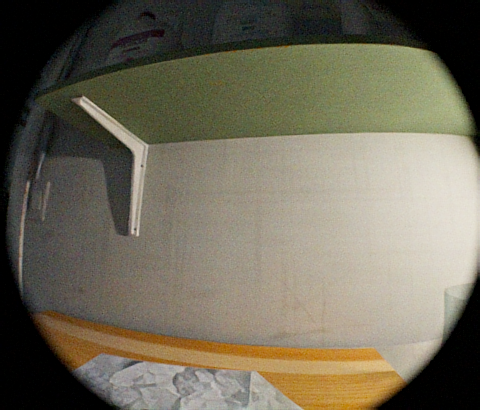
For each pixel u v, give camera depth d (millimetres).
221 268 447
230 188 477
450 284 369
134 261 479
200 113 397
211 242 460
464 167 405
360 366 296
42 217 540
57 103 339
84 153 562
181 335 433
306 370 298
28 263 530
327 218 433
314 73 292
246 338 413
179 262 463
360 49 243
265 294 424
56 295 496
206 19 590
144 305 456
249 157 484
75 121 405
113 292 473
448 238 387
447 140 422
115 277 479
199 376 280
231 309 428
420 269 386
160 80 308
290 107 375
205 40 572
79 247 509
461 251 377
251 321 418
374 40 232
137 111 386
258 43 254
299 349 367
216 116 407
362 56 253
